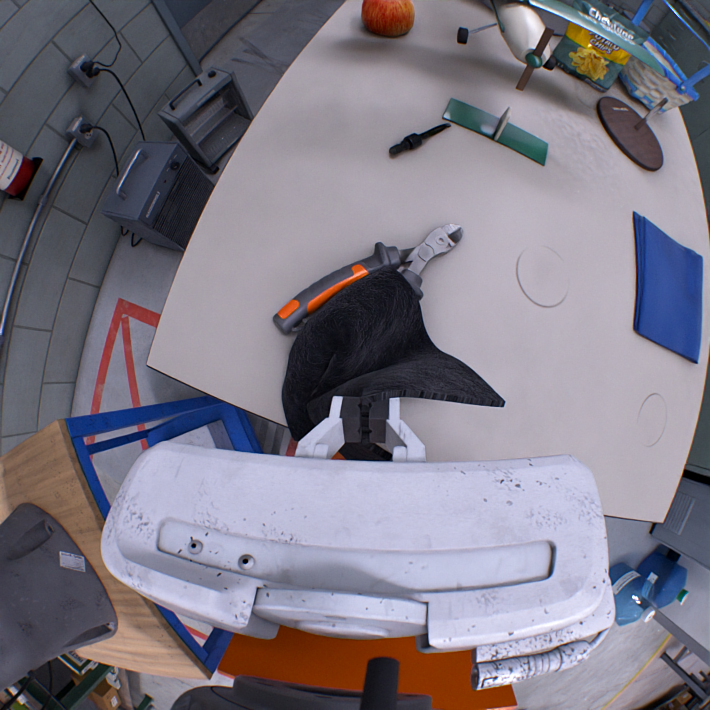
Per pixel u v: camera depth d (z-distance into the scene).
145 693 0.997
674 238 0.295
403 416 0.302
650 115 0.243
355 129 0.318
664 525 0.860
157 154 0.759
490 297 0.304
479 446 0.298
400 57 0.323
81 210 0.848
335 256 0.312
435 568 0.092
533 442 0.295
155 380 1.073
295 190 0.317
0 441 0.677
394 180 0.313
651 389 0.289
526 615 0.070
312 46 0.329
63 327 0.950
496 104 0.314
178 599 0.073
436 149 0.313
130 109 0.820
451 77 0.318
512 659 0.066
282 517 0.109
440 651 0.077
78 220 0.853
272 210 0.317
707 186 0.758
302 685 0.078
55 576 0.220
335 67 0.325
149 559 0.088
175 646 0.269
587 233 0.302
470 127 0.310
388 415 0.160
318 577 0.093
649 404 0.289
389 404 0.166
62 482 0.285
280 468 0.127
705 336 0.286
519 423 0.297
